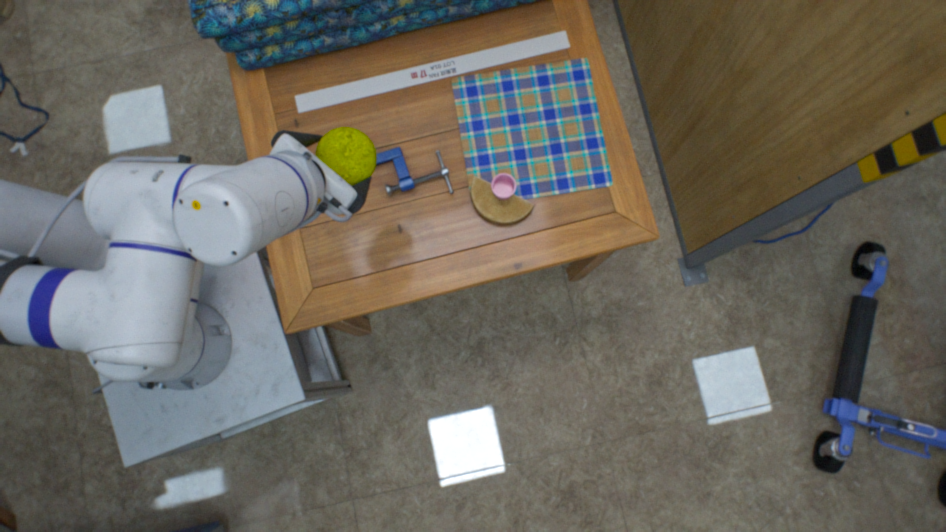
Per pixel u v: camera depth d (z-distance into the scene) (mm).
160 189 788
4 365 2131
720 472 2078
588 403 2112
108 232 825
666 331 2149
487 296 2167
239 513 2058
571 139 1436
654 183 2229
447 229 1407
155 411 1502
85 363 2132
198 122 2263
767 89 1448
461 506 2062
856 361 2010
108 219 812
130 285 776
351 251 1399
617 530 2050
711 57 1678
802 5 1261
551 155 1430
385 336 2146
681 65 1870
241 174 769
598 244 1401
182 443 1490
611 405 2111
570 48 1472
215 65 2296
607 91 1456
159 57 2301
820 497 2066
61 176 2232
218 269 1554
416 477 2076
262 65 1437
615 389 2119
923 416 2106
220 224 734
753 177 1596
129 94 2279
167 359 796
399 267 1394
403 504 2063
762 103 1482
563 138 1437
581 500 2065
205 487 2071
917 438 2005
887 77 1079
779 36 1359
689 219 2060
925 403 2113
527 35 1478
